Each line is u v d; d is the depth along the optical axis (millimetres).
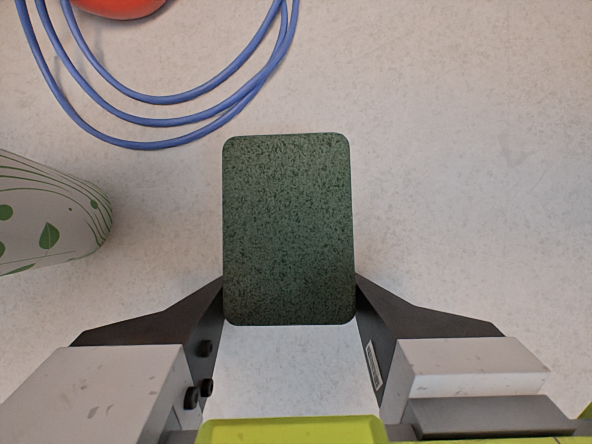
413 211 143
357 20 152
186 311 90
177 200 149
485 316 138
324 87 150
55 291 148
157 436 57
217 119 146
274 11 147
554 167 142
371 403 137
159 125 149
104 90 155
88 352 68
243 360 141
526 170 142
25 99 157
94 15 159
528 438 58
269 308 111
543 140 143
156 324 82
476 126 145
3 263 98
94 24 158
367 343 99
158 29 156
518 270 139
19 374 146
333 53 151
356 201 145
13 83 158
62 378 61
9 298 149
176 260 147
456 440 58
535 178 142
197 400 75
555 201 140
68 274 148
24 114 156
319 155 115
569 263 138
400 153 145
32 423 52
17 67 158
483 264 140
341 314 110
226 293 112
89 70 156
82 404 56
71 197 121
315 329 141
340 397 138
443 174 144
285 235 113
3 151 101
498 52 147
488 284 139
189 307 93
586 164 141
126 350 69
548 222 140
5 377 146
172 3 157
